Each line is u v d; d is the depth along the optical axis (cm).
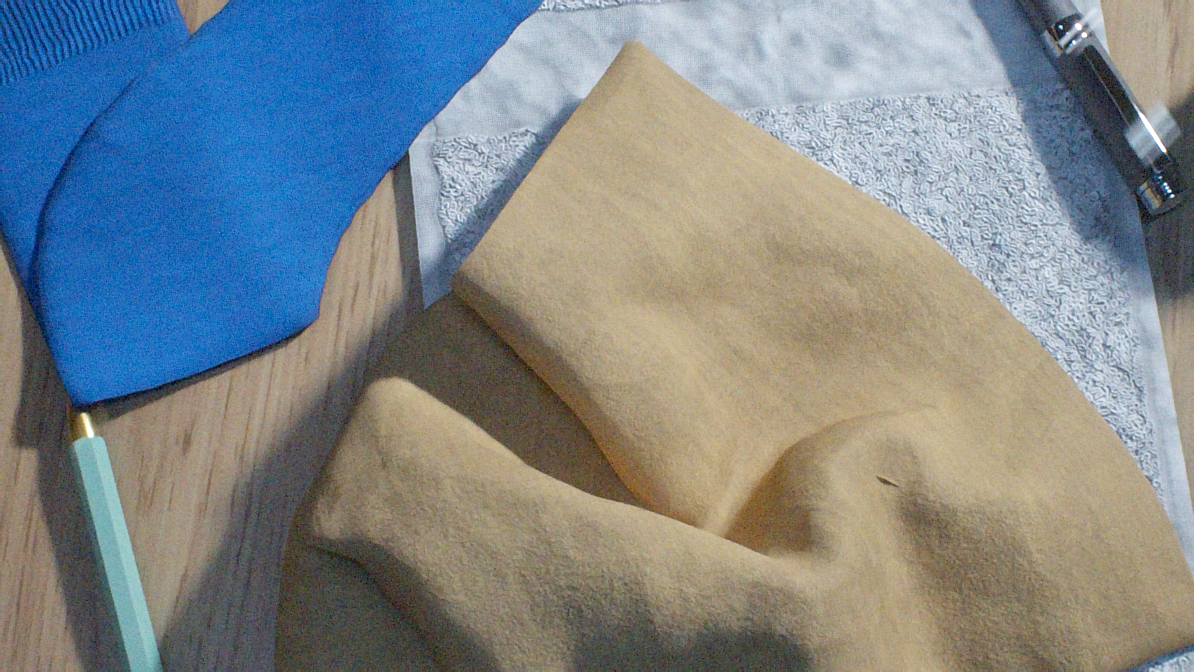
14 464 65.5
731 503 63.8
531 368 64.5
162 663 64.1
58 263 66.5
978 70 67.7
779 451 64.5
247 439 65.6
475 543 59.1
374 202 67.3
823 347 65.3
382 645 61.8
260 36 68.4
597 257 62.0
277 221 66.8
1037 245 66.4
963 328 65.6
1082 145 67.1
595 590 58.6
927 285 65.6
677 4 68.3
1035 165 67.0
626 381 61.7
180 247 66.6
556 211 62.4
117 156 67.3
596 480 63.9
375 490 60.2
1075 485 62.9
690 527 59.2
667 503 62.6
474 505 59.3
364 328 66.4
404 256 66.9
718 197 64.3
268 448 65.6
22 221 67.0
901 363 65.4
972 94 67.5
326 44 68.2
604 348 61.5
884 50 67.9
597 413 61.7
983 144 67.1
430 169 67.1
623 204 63.1
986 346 65.4
